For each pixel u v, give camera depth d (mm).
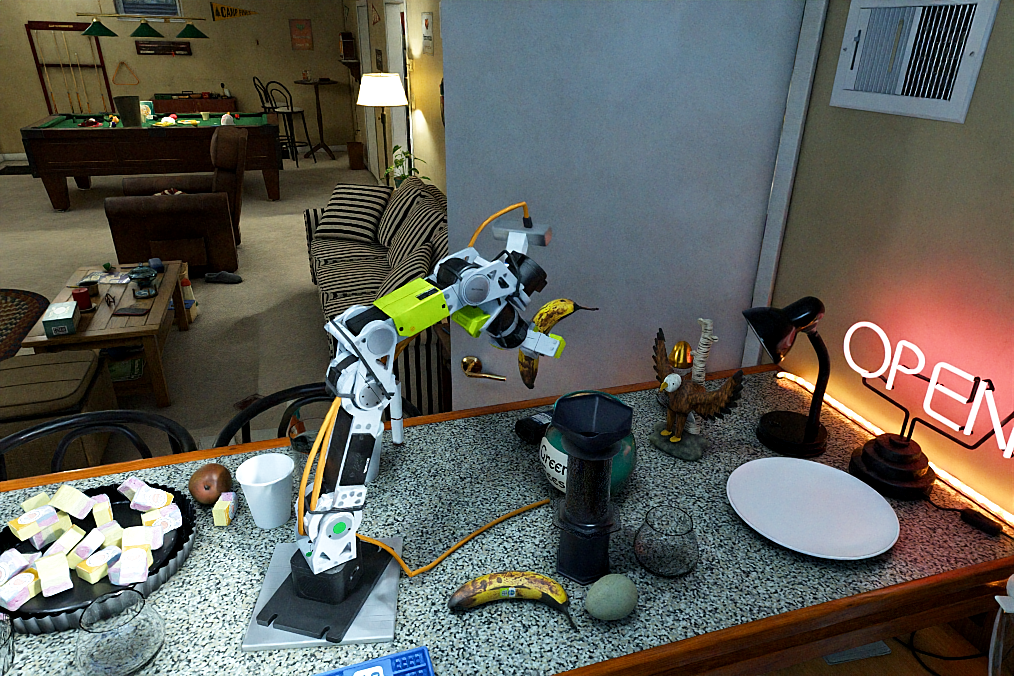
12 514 1185
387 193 4728
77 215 6957
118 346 3394
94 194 7782
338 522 939
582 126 1684
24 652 932
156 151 7025
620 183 1723
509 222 1055
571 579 1049
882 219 1376
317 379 3856
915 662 1241
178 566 1063
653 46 1587
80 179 7885
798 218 1597
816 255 1556
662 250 1773
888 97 1326
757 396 1580
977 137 1178
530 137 1716
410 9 5491
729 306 1802
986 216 1178
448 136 1752
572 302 1117
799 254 1607
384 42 6888
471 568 1071
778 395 1585
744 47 1556
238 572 1061
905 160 1313
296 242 6243
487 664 913
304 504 950
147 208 5006
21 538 1046
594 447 950
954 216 1232
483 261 987
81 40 9162
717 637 954
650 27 1572
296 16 9781
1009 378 1174
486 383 2025
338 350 929
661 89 1620
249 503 1130
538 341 1061
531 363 1156
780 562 1094
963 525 1185
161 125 7334
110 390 3304
